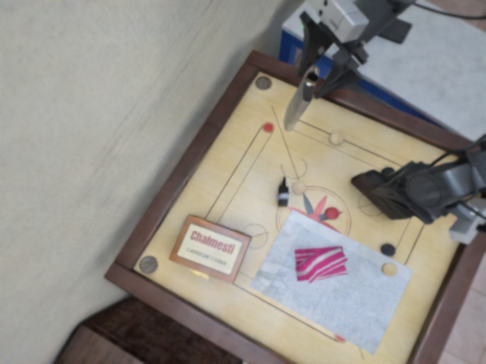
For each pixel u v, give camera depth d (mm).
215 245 564
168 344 770
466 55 694
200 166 644
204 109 695
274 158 639
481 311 1125
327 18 307
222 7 522
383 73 695
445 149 615
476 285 1146
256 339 563
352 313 564
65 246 468
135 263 597
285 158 638
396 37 703
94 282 643
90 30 303
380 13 332
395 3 305
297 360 551
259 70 681
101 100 370
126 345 676
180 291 589
